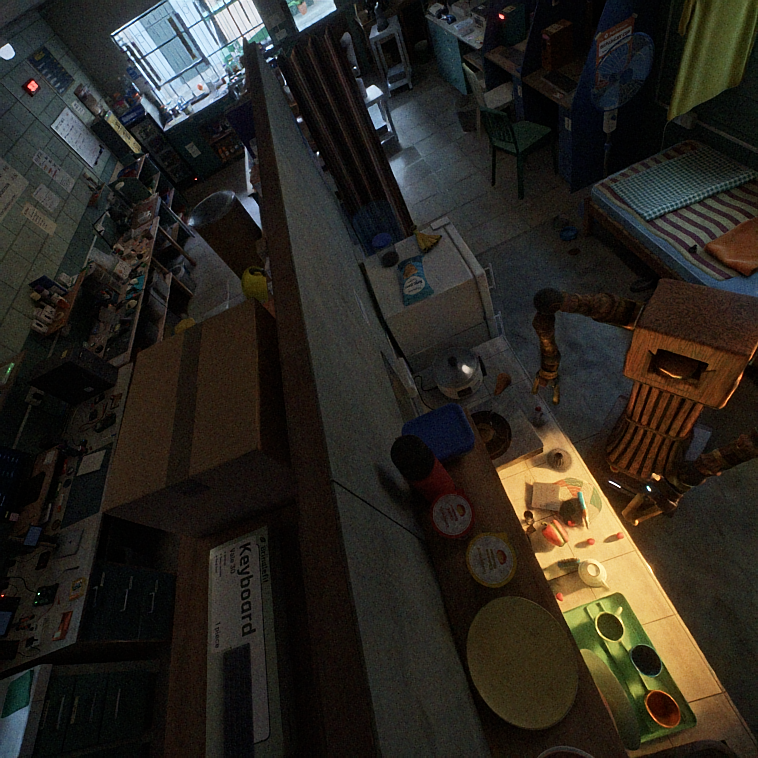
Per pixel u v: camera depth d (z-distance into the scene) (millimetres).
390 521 699
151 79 6241
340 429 654
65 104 5176
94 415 3113
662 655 1244
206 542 856
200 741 655
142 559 3049
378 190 3010
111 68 6090
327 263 1244
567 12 3247
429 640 624
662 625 1280
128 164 5818
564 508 1557
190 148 6616
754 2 1931
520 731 674
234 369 759
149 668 2570
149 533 3268
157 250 5447
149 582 2692
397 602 563
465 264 1935
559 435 1715
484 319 2139
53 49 5445
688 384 1371
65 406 3378
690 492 2091
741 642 1740
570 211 3467
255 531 779
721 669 1719
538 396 1843
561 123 3291
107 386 3234
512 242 3524
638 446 1971
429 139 4995
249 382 723
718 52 2063
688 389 1391
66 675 2125
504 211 3778
